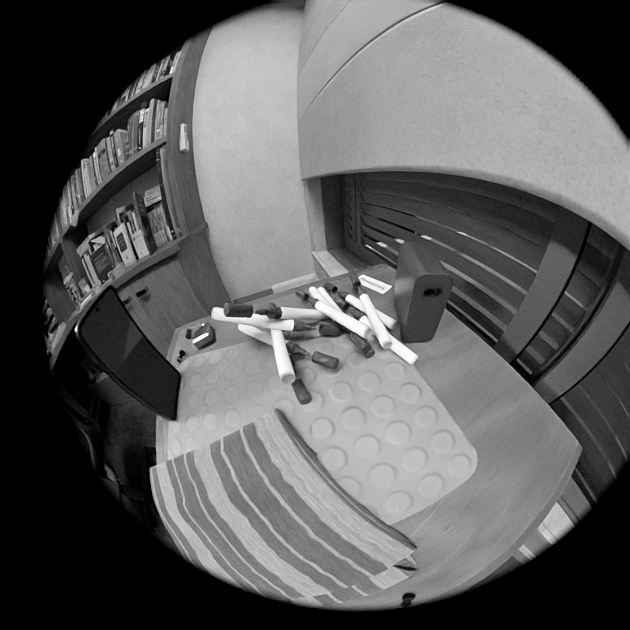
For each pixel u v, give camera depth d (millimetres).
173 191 390
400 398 146
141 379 73
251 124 544
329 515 61
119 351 55
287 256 1151
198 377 148
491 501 51
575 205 59
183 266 510
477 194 310
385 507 69
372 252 852
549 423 87
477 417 123
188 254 562
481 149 118
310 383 160
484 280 393
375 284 300
